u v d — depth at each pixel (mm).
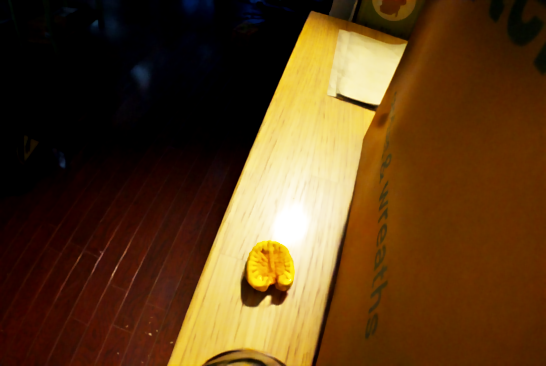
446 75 114
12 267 915
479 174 74
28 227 1034
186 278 1057
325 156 265
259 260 181
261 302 174
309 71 358
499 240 56
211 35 2303
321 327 170
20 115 980
